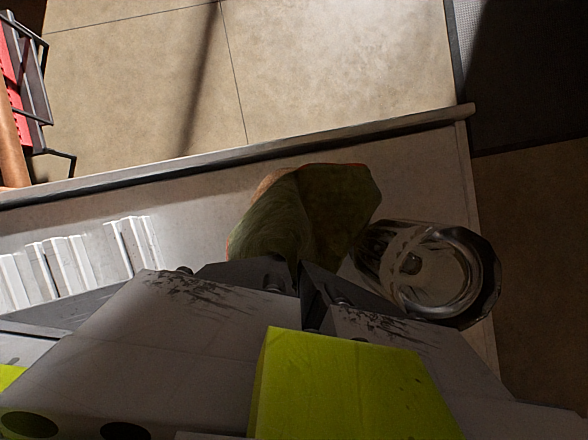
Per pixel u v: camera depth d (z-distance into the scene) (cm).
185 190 24.0
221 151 22.8
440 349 5.7
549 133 82.8
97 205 24.0
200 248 24.4
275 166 23.9
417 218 24.5
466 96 81.7
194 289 5.3
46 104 70.0
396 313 7.2
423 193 24.3
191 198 24.0
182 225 24.2
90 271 24.0
